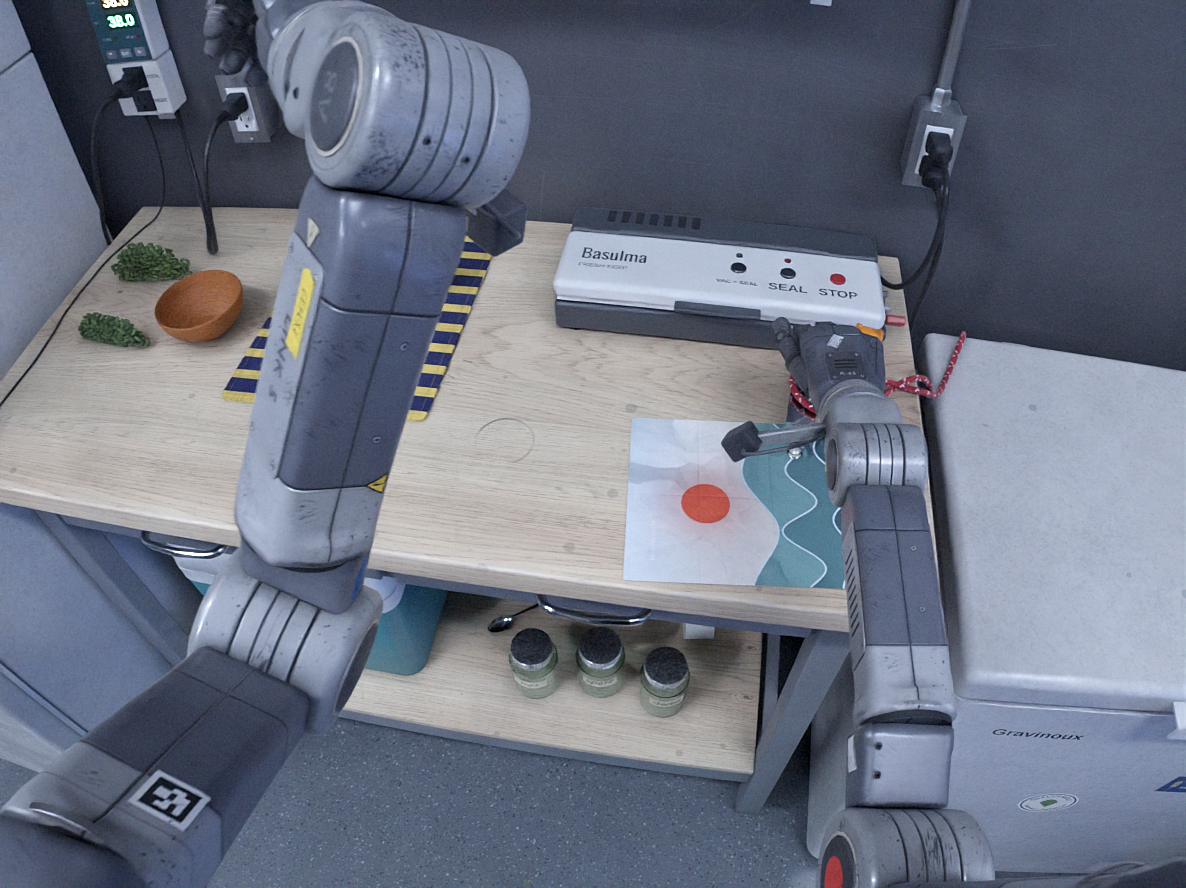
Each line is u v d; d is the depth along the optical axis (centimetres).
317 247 29.8
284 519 34.5
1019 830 114.3
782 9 88.0
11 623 107.4
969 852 43.4
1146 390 101.1
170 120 111.2
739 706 137.6
